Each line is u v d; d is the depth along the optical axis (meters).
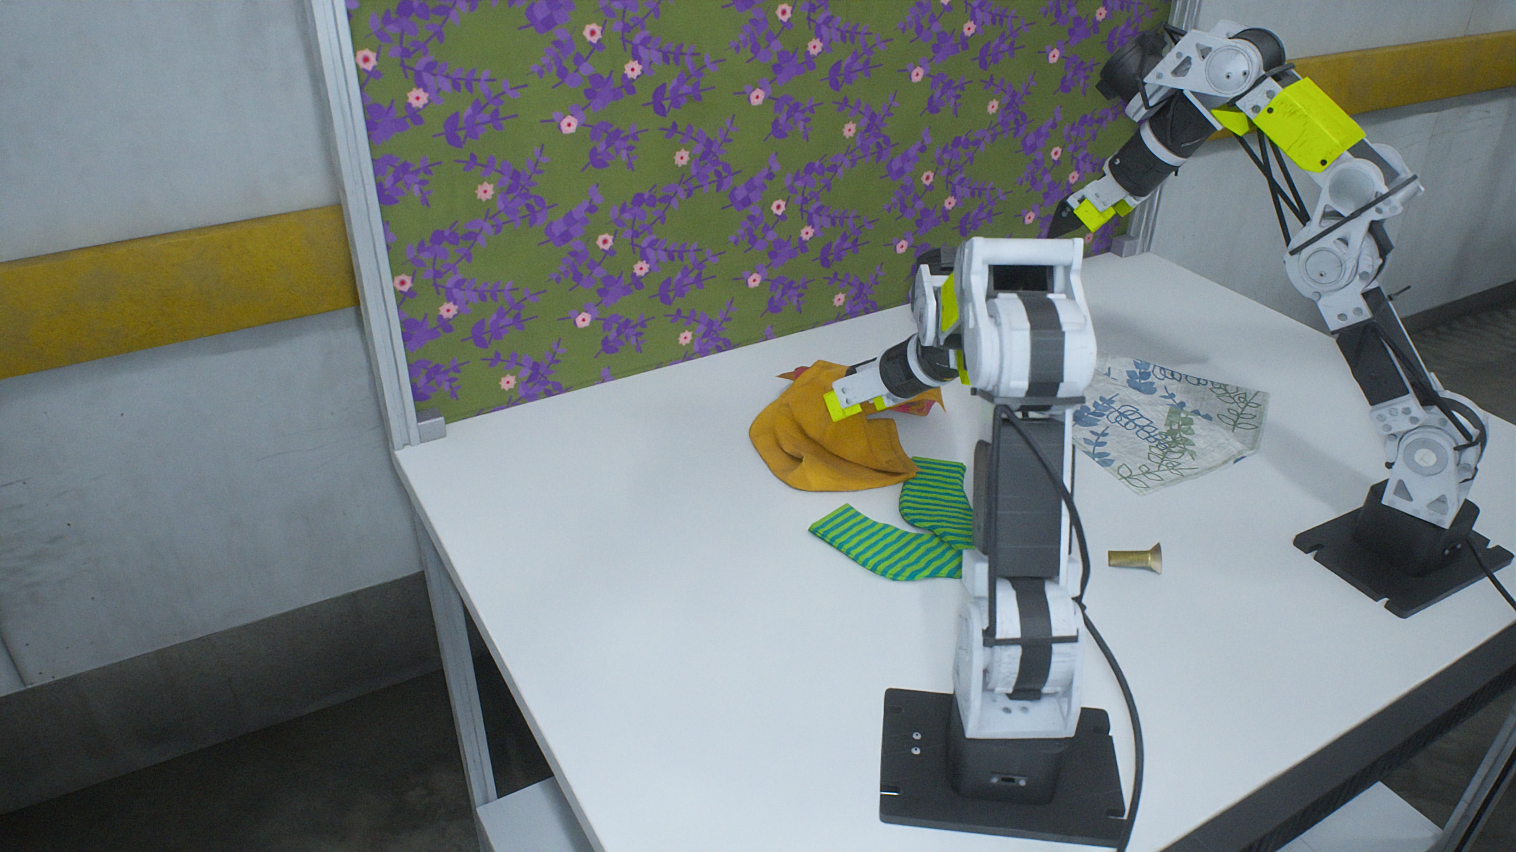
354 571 1.836
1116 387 1.292
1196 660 0.923
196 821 1.724
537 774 1.824
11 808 1.723
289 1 1.376
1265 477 1.160
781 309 1.402
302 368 1.621
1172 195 2.408
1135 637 0.947
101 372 1.479
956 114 1.395
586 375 1.297
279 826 1.721
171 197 1.418
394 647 1.951
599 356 1.294
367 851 1.686
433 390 1.202
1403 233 2.975
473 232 1.138
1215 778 0.815
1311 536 1.057
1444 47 2.587
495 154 1.110
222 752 1.847
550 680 0.895
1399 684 0.899
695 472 1.155
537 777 1.818
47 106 1.297
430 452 1.181
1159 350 1.406
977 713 0.747
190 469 1.609
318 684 1.908
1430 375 0.994
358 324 1.631
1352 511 1.093
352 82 0.978
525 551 1.038
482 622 0.960
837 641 0.939
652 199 1.229
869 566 1.017
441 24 1.022
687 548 1.046
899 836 0.769
